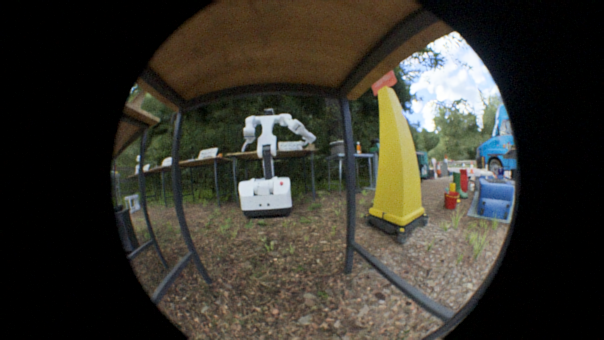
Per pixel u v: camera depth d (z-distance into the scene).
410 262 0.374
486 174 0.494
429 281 0.219
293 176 2.747
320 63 0.245
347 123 0.381
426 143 28.519
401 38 0.094
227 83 0.248
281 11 0.066
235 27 0.071
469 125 9.836
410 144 0.640
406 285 0.154
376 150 2.392
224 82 0.238
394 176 0.653
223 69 0.184
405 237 0.538
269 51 0.178
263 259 0.521
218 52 0.119
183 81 0.134
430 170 3.188
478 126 7.646
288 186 1.177
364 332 0.130
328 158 2.316
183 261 0.178
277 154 1.865
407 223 0.595
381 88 0.716
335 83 0.342
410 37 0.079
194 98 0.232
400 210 0.593
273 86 0.313
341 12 0.074
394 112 0.617
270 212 1.117
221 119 5.158
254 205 1.078
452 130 13.356
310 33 0.138
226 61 0.161
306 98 4.995
